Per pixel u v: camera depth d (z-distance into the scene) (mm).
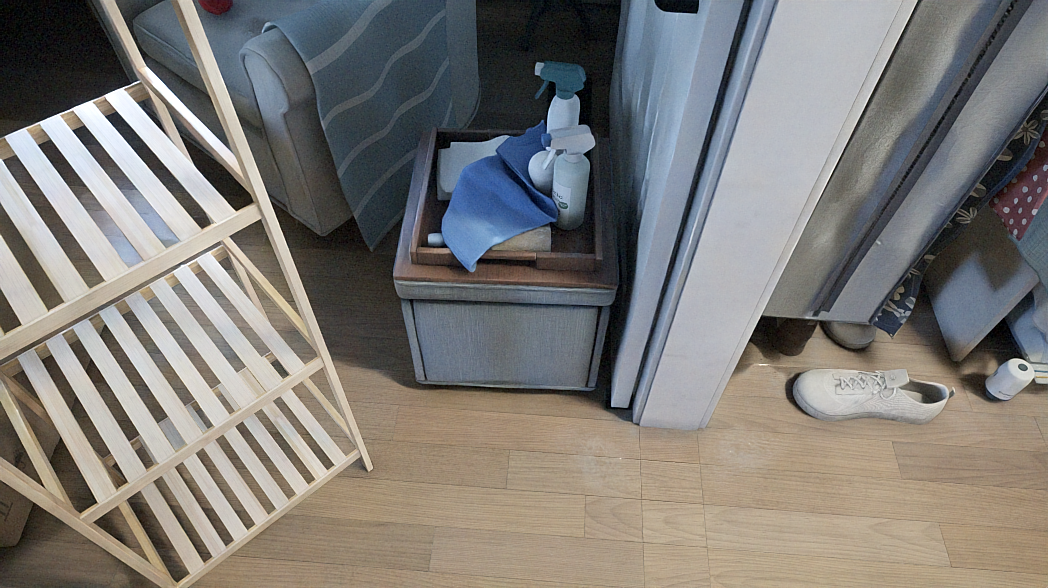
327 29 1304
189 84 1638
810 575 1255
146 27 1587
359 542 1279
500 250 1164
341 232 1755
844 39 716
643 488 1351
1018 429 1443
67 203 772
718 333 1149
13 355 1260
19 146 829
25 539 1273
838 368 1528
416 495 1335
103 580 1231
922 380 1512
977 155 910
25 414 1288
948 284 1577
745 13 760
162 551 1263
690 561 1267
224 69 1478
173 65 1570
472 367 1381
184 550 1179
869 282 1136
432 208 1259
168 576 1131
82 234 743
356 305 1614
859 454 1402
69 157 818
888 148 910
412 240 1165
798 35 717
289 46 1271
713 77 802
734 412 1457
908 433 1433
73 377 1009
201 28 607
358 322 1584
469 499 1332
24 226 749
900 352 1557
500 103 2089
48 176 798
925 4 747
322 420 1430
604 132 2013
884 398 1397
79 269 1667
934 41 778
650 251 1051
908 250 1061
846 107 782
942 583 1250
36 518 1297
